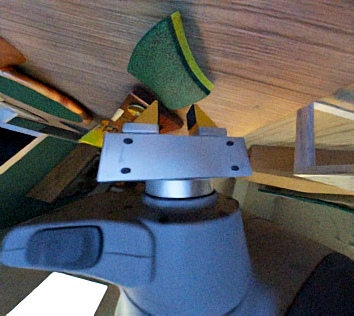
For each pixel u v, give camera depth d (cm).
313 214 225.2
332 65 8.6
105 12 9.0
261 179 154.8
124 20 9.2
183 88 12.2
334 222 196.3
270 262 7.0
